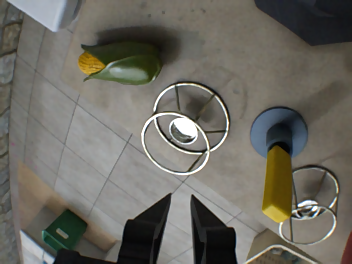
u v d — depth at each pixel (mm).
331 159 343
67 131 1890
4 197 2888
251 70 331
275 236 1455
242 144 390
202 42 337
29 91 1852
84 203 2301
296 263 1633
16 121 2124
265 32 299
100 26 377
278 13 272
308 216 368
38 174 2402
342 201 367
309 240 434
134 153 1737
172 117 413
